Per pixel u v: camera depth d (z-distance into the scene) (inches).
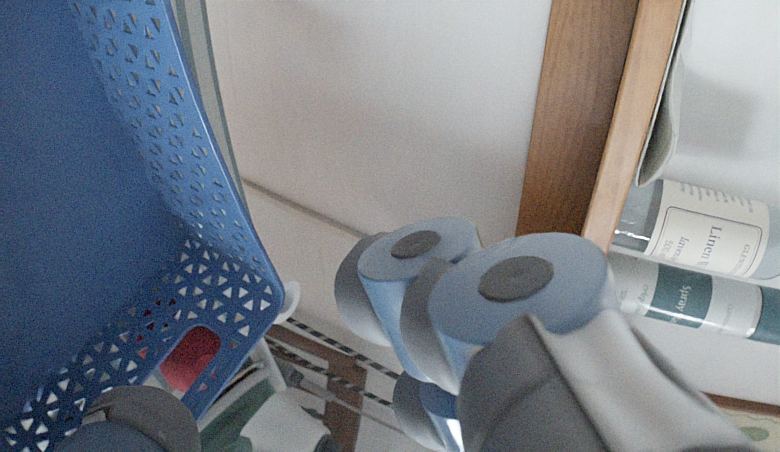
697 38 14.92
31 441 5.76
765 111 15.11
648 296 14.84
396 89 19.67
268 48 21.33
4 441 5.16
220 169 8.18
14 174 6.48
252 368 16.14
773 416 20.63
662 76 9.02
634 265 15.57
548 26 15.64
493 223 21.10
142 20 6.61
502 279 2.06
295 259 28.82
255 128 24.25
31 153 6.85
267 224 28.18
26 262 6.76
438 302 2.00
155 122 8.29
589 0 14.83
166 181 9.71
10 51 6.15
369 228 24.31
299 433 13.88
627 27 14.79
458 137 19.65
